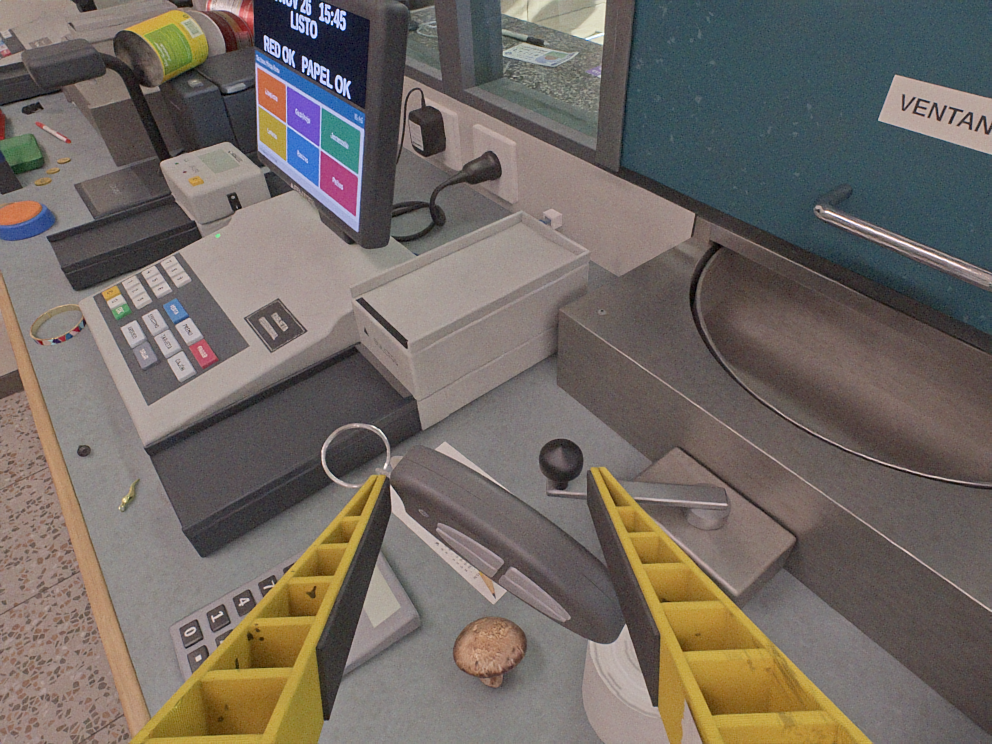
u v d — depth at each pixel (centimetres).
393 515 51.6
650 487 44.7
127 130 100.3
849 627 43.5
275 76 63.6
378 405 55.9
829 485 40.7
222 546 49.4
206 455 52.5
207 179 79.5
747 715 8.3
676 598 12.1
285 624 10.6
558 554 14.6
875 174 44.9
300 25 57.0
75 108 122.3
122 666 43.5
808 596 45.3
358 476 54.7
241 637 10.4
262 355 58.8
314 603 11.9
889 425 54.8
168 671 43.2
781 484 42.9
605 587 14.9
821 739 8.2
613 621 14.9
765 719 8.3
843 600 43.2
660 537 13.1
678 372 48.9
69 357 67.9
